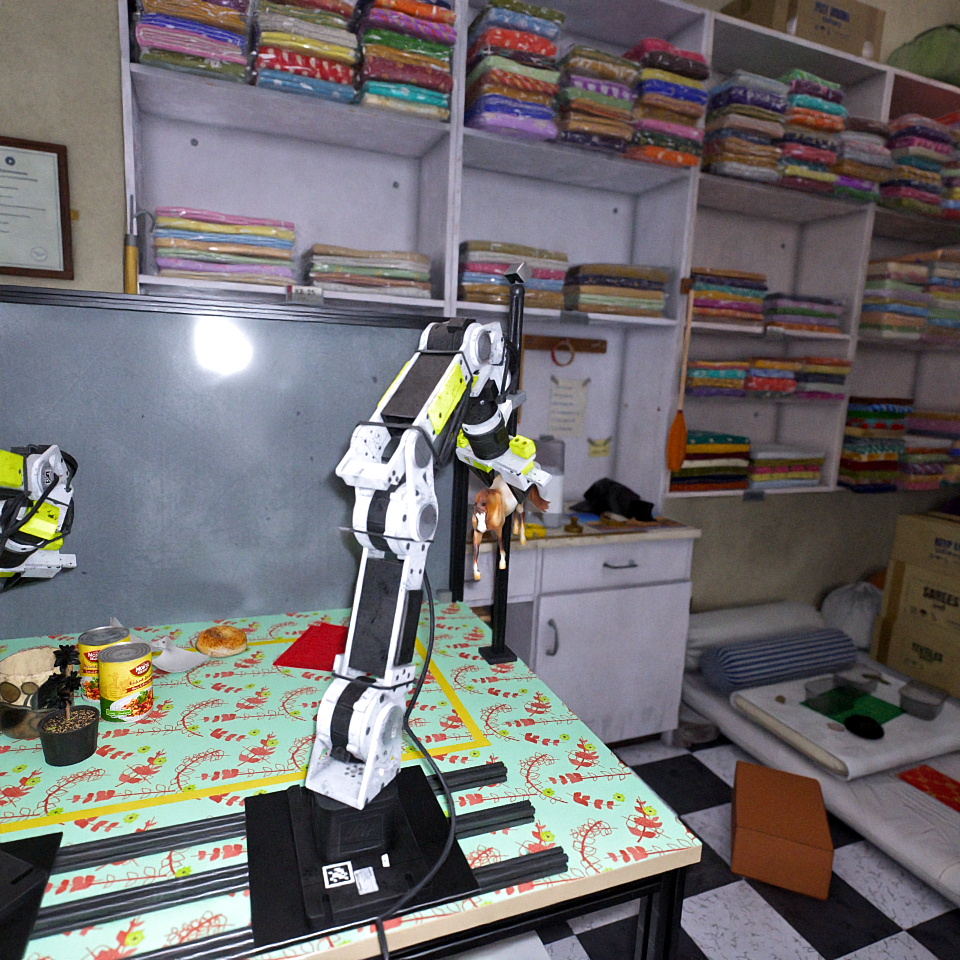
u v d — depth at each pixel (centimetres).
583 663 203.6
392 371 145.4
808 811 173.6
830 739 206.9
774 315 235.2
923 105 259.8
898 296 241.8
